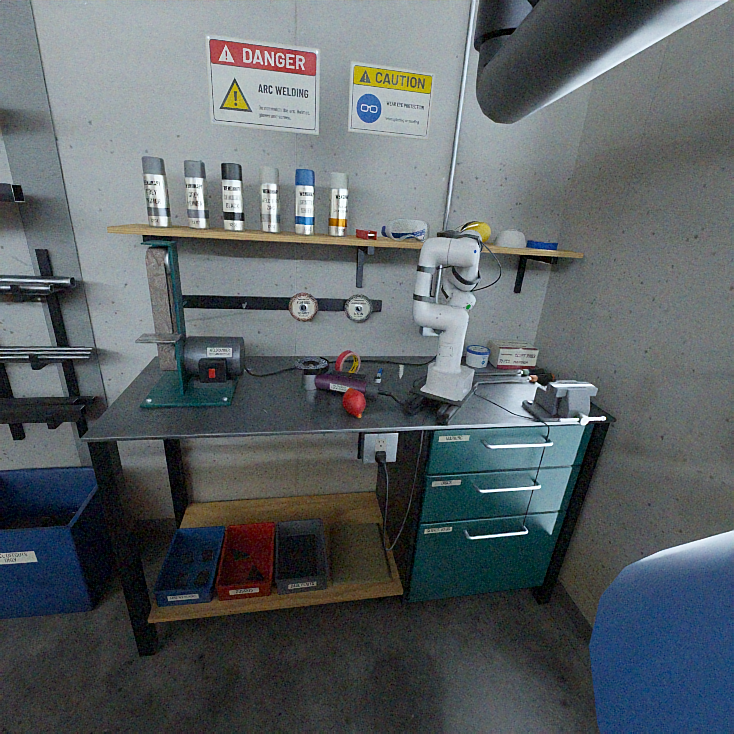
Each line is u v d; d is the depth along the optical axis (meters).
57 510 1.649
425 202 1.502
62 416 1.394
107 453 1.038
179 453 1.671
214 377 1.217
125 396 1.217
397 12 1.262
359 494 1.934
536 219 1.604
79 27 1.138
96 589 1.497
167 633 1.420
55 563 1.365
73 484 1.618
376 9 1.249
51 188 1.268
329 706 1.244
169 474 1.674
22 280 1.284
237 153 1.332
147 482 1.740
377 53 1.295
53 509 1.644
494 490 1.271
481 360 1.641
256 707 1.227
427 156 1.442
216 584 1.344
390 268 1.574
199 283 1.467
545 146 1.502
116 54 1.177
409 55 1.313
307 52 1.259
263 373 1.453
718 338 1.020
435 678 1.341
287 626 1.477
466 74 1.347
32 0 1.098
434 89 1.364
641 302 1.252
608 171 1.379
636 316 1.271
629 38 0.398
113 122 1.239
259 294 1.521
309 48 1.256
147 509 1.791
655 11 0.348
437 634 1.486
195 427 1.079
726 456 1.002
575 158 1.539
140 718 1.178
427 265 1.182
